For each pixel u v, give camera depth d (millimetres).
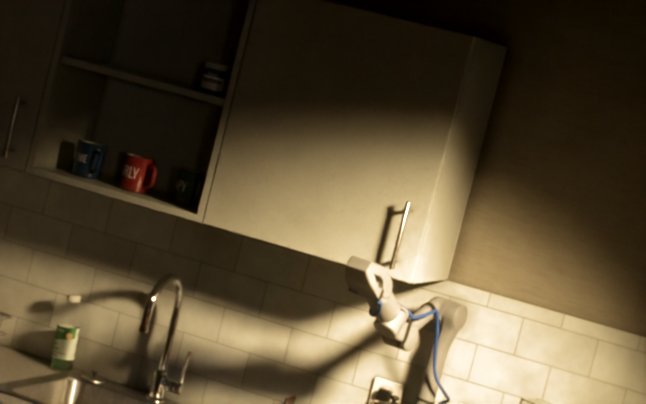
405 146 4562
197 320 5099
